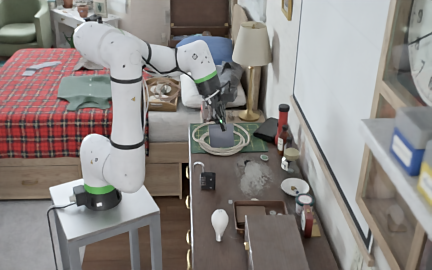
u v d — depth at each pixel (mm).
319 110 1715
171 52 1877
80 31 1566
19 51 4050
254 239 1456
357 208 1348
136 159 1604
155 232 1851
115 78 1494
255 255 1396
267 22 2840
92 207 1804
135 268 2287
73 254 1702
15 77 3553
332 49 1556
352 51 1371
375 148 631
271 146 2147
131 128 1563
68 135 3017
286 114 2083
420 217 512
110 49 1477
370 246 1257
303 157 2018
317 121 1743
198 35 4464
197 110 3120
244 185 1878
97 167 1685
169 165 3156
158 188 3231
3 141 3003
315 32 1754
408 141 559
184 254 2814
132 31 5142
